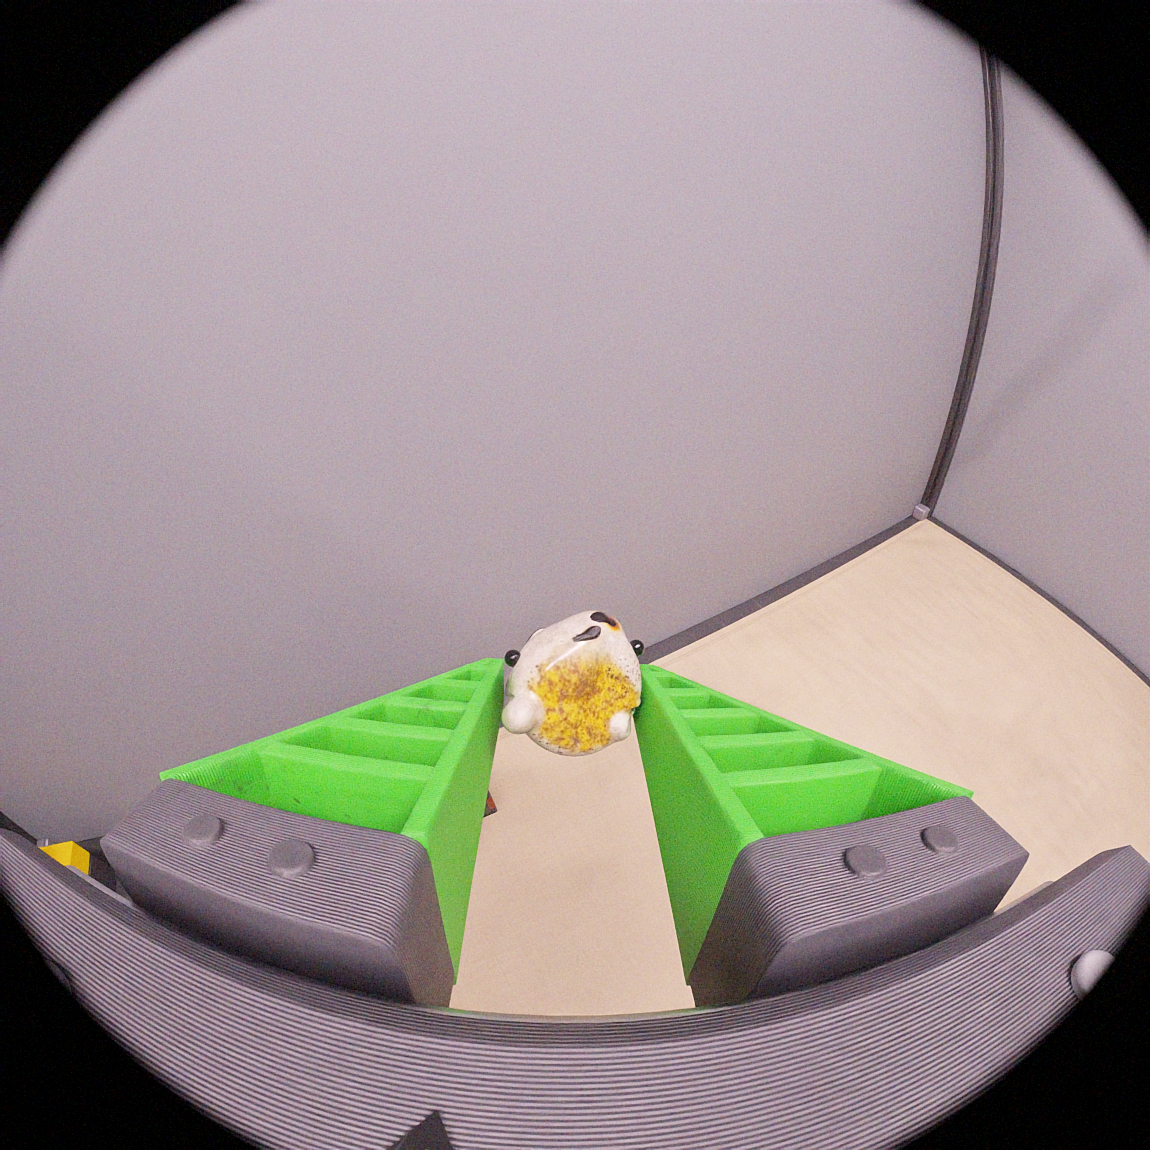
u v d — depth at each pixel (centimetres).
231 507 17.8
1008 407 39.8
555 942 20.9
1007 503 44.0
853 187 22.7
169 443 14.8
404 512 22.6
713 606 41.0
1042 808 21.4
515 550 27.3
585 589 31.9
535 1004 17.9
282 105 9.5
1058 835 19.2
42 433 10.6
